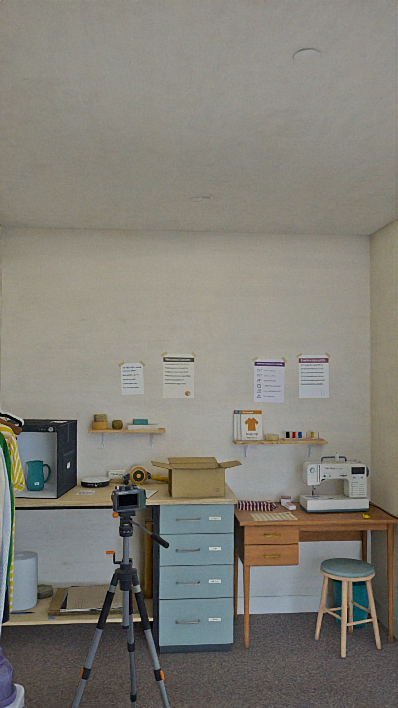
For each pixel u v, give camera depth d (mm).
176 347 4214
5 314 4121
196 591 3583
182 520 3548
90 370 4161
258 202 3524
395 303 3901
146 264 4208
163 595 3566
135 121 2387
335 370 4305
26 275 4138
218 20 1698
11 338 4121
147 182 3158
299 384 4281
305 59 1896
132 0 1608
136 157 2789
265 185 3201
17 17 1687
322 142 2598
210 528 3598
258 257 4276
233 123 2402
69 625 4002
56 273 4155
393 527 3774
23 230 4143
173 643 3582
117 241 4195
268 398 4260
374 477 4239
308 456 4271
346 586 3623
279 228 4162
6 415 2384
